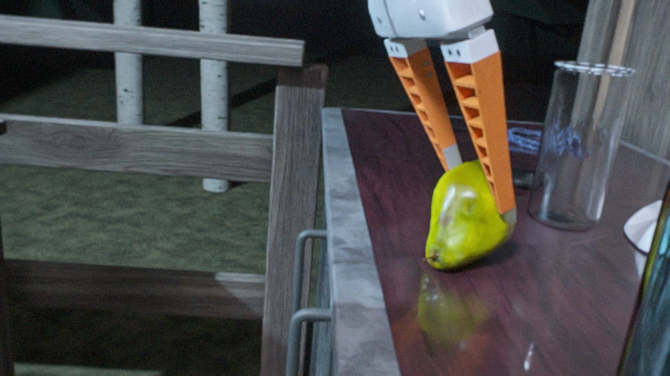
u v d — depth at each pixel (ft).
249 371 5.606
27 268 3.806
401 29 1.285
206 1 9.583
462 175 1.365
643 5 3.185
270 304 3.818
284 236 3.674
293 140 3.486
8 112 15.359
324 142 2.609
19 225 8.441
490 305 1.227
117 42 3.219
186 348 5.881
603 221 1.824
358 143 2.575
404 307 1.188
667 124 2.895
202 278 3.856
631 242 1.664
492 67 1.118
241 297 3.904
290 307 3.828
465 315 1.177
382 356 1.033
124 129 3.540
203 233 8.729
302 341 3.908
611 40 3.460
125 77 12.519
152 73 24.693
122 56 12.433
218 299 3.905
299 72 3.365
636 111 3.177
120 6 12.200
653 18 3.082
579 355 1.070
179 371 5.516
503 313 1.199
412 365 0.996
